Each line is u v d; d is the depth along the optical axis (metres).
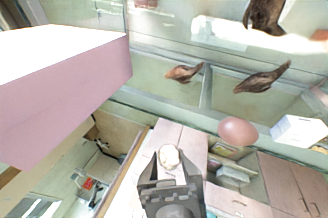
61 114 0.139
